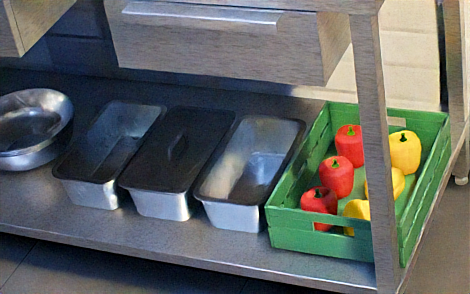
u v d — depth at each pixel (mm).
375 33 1846
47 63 3157
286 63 1915
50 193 2643
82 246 2503
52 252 2775
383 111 1944
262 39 1905
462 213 2647
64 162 2575
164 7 1936
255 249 2360
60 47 3097
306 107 2769
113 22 2018
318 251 2298
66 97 2785
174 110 2664
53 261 2746
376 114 1928
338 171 2380
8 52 2179
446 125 2427
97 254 2742
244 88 2917
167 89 2943
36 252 2785
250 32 1862
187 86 2939
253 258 2337
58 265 2730
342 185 2391
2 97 2835
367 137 1968
